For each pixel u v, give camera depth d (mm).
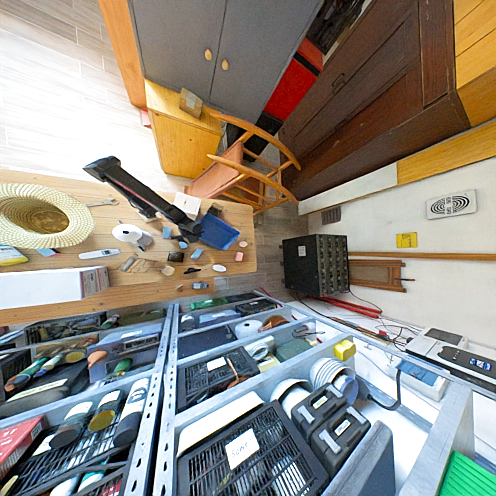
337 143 1399
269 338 847
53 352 822
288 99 1176
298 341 946
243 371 616
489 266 1049
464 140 1079
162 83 859
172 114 895
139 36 675
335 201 1879
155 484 305
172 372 636
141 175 1400
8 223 528
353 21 1565
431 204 1242
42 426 454
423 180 1295
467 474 312
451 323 1218
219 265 952
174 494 406
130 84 1212
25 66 1077
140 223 777
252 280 1963
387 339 1183
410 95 953
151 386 541
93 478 364
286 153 1081
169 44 704
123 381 571
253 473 344
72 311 890
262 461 351
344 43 1280
